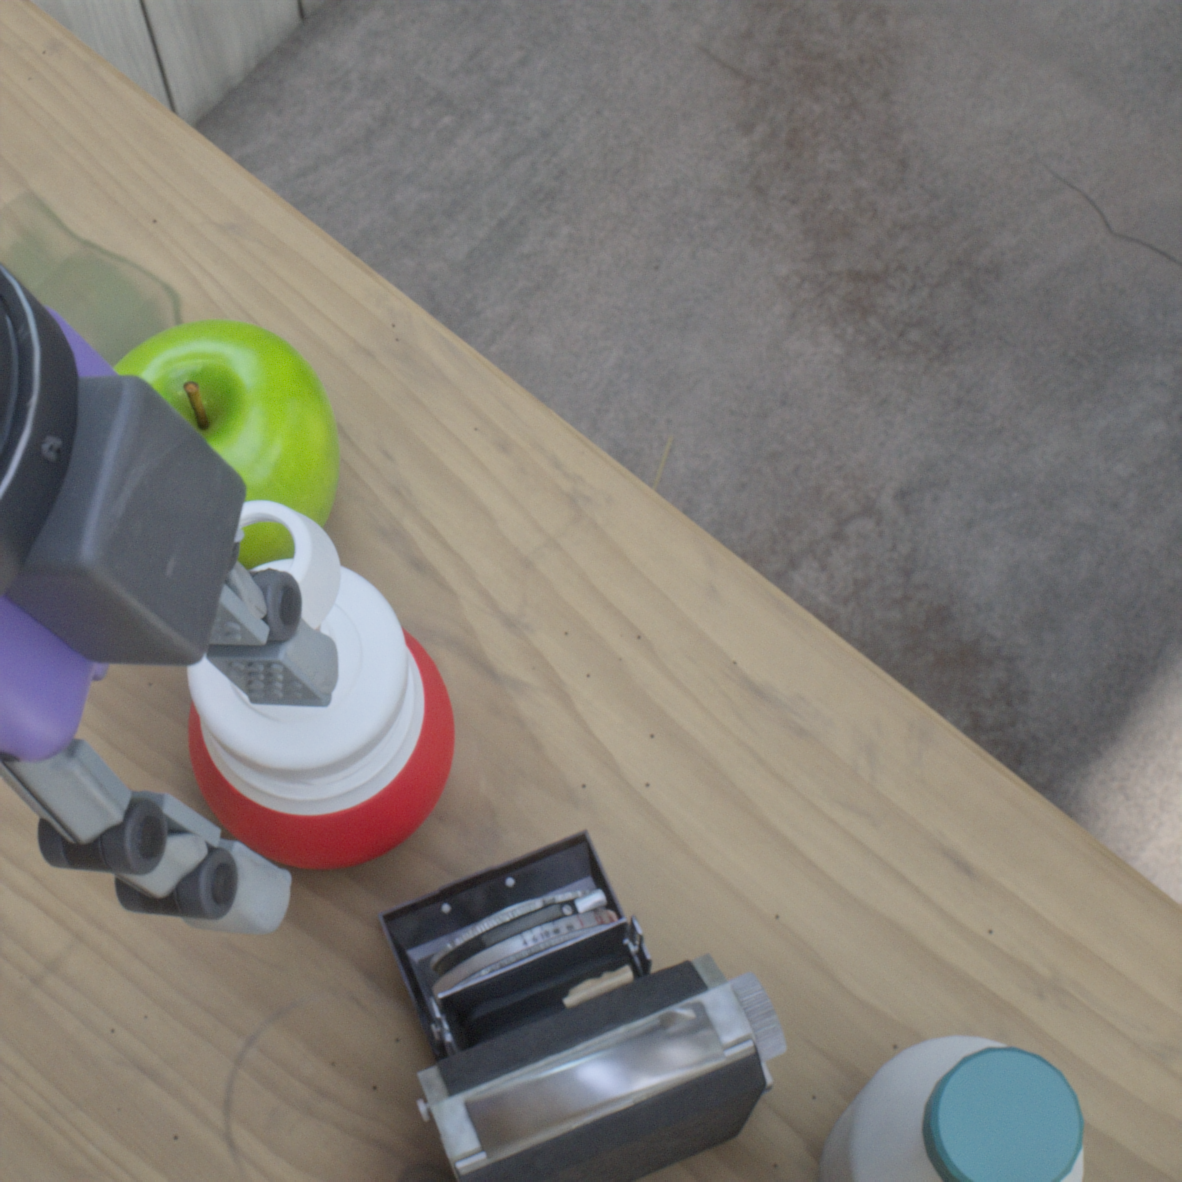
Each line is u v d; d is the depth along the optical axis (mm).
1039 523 1584
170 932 656
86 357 357
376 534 709
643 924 641
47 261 771
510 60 1826
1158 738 1498
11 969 656
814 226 1720
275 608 425
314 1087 629
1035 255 1686
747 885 642
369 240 1761
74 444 329
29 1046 644
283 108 1829
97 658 346
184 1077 635
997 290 1676
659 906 642
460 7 1856
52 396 327
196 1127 628
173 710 689
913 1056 532
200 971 649
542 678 680
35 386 324
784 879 642
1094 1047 607
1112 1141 594
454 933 623
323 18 1867
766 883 642
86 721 691
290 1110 627
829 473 1622
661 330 1694
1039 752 1505
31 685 337
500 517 707
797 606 684
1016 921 627
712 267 1714
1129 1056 605
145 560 328
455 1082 514
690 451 1644
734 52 1804
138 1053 640
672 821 654
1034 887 631
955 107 1756
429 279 1739
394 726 600
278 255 762
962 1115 478
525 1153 505
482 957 562
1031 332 1656
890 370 1655
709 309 1698
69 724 345
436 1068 523
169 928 657
